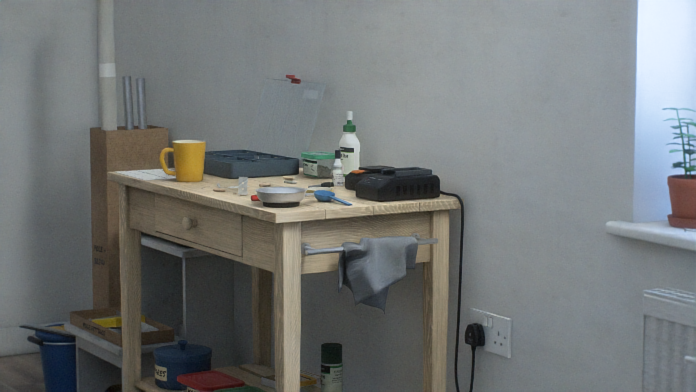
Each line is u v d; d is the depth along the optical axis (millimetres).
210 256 4517
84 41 5445
